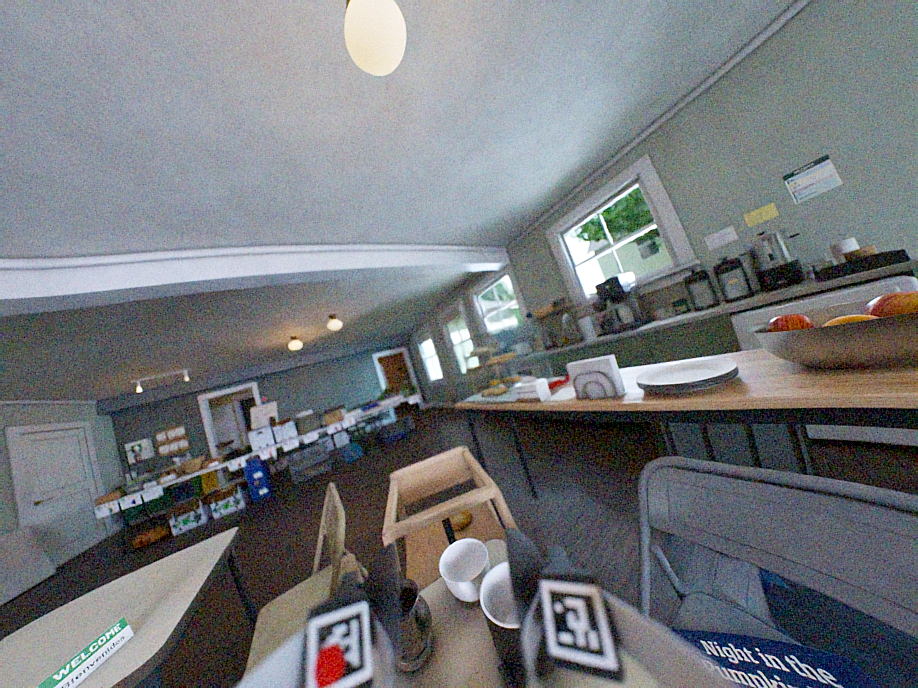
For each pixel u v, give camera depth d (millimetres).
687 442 1116
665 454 1283
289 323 3397
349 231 1908
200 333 2689
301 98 912
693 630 356
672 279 1795
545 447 2176
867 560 227
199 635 1051
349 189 1496
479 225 2459
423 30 809
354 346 6169
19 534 2181
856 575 230
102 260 1205
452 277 3746
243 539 2060
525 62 1022
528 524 1298
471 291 4087
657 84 1280
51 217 923
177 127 828
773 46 1090
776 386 380
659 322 1649
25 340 1589
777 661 293
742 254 1301
